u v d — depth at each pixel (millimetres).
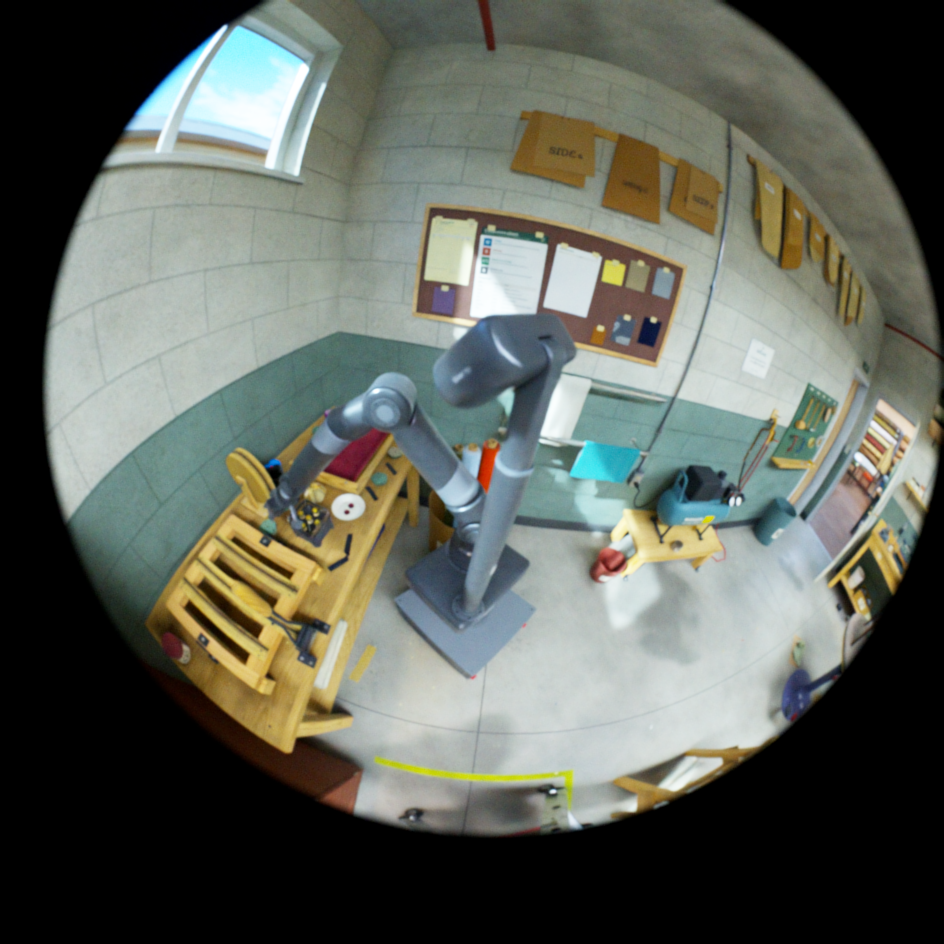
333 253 1074
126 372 214
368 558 1142
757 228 839
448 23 408
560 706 645
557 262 1094
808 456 1392
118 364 183
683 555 1294
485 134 865
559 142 835
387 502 898
